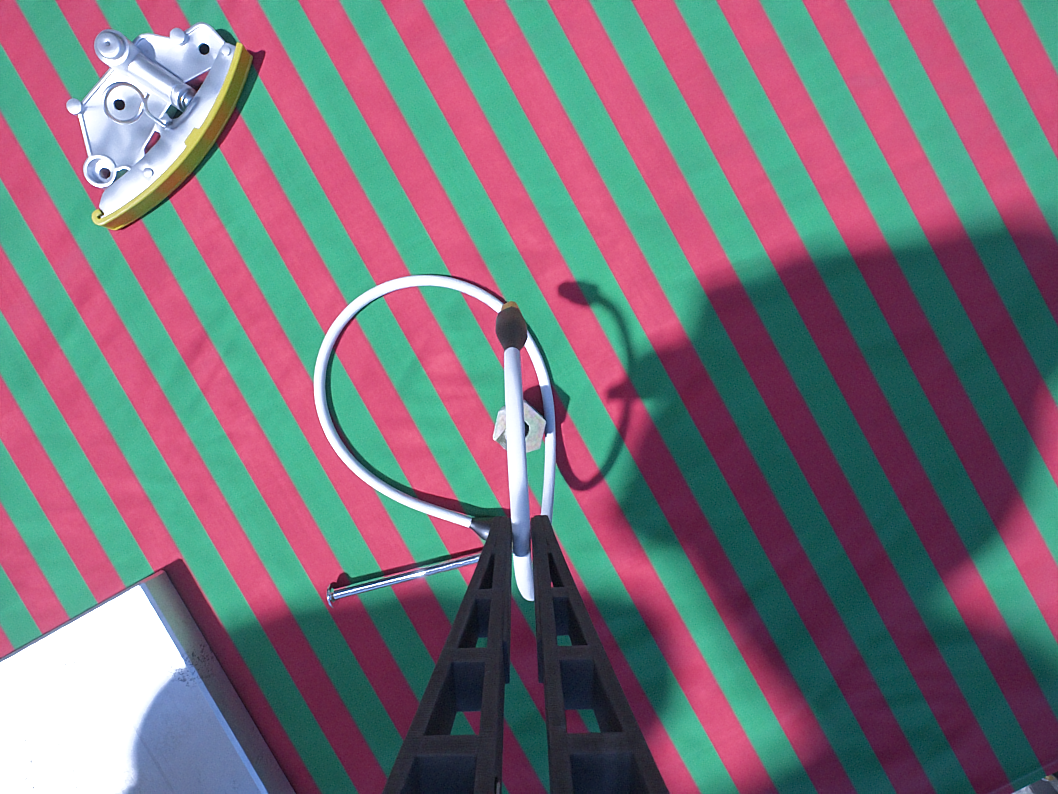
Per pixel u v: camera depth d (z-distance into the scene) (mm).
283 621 224
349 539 222
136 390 221
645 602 220
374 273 216
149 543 224
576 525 219
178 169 209
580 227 213
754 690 220
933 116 207
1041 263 209
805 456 215
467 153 213
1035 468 213
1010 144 207
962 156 207
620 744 62
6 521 225
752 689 220
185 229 217
